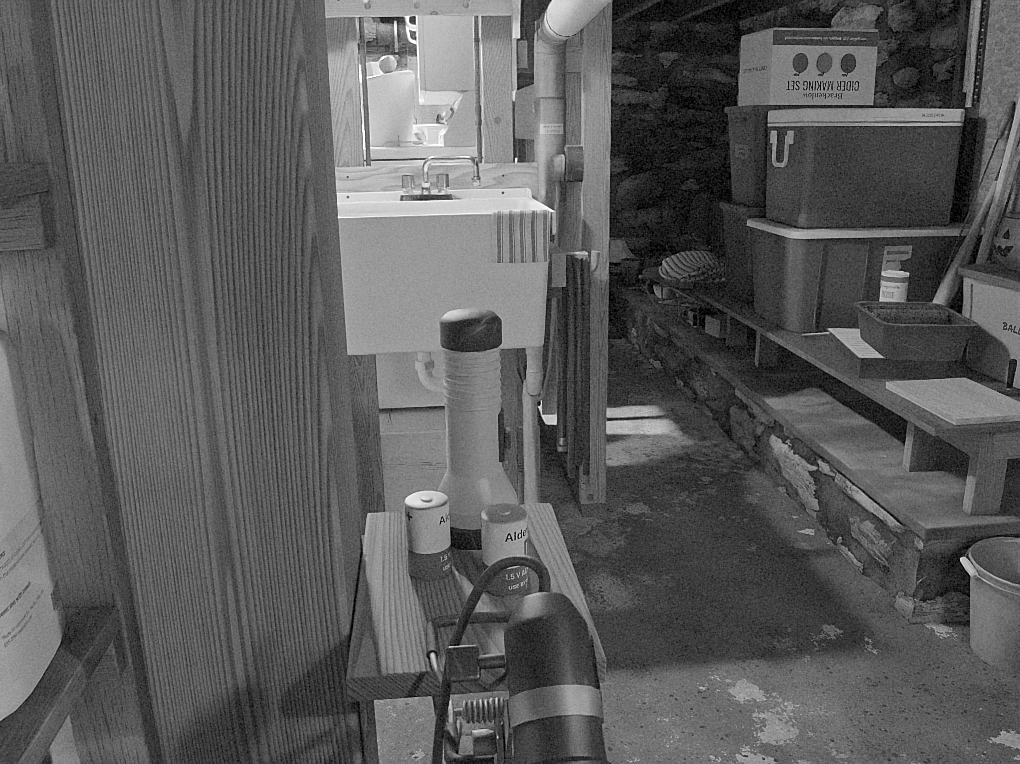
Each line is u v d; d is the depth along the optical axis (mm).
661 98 6054
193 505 531
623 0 5638
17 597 559
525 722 345
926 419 2208
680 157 6198
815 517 2899
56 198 607
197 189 479
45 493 665
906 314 2614
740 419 3514
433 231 2043
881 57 4143
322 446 529
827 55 3385
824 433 2896
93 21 449
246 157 477
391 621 579
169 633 553
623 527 2883
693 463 3423
